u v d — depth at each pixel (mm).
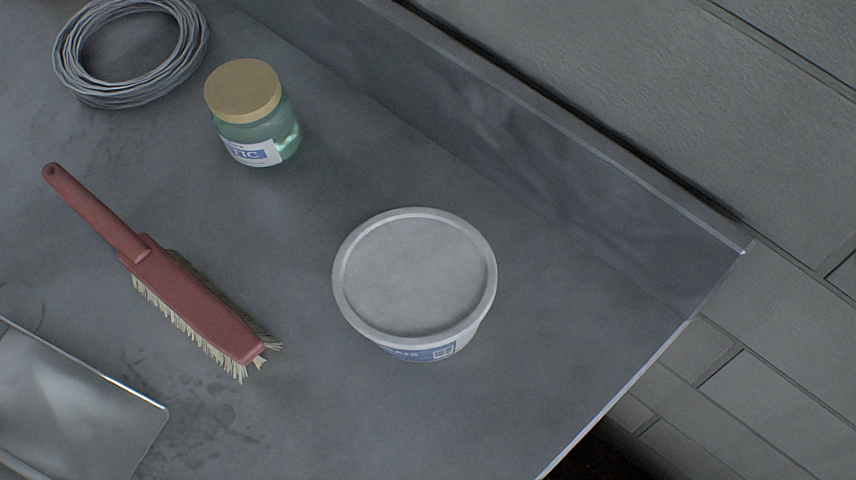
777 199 563
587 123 666
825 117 464
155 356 770
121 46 912
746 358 805
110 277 803
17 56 917
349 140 849
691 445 1165
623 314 765
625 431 1360
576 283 779
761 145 529
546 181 731
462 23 675
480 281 676
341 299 672
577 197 713
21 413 750
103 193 840
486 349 759
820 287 610
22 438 741
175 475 726
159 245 752
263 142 786
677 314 762
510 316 770
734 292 716
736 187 588
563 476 1518
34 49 919
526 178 756
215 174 841
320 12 773
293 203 824
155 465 730
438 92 738
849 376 682
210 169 844
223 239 813
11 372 766
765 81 478
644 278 749
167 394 755
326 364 760
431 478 716
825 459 860
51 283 804
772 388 816
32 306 795
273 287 791
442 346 690
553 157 685
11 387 760
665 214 628
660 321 761
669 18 494
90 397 754
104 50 911
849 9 388
